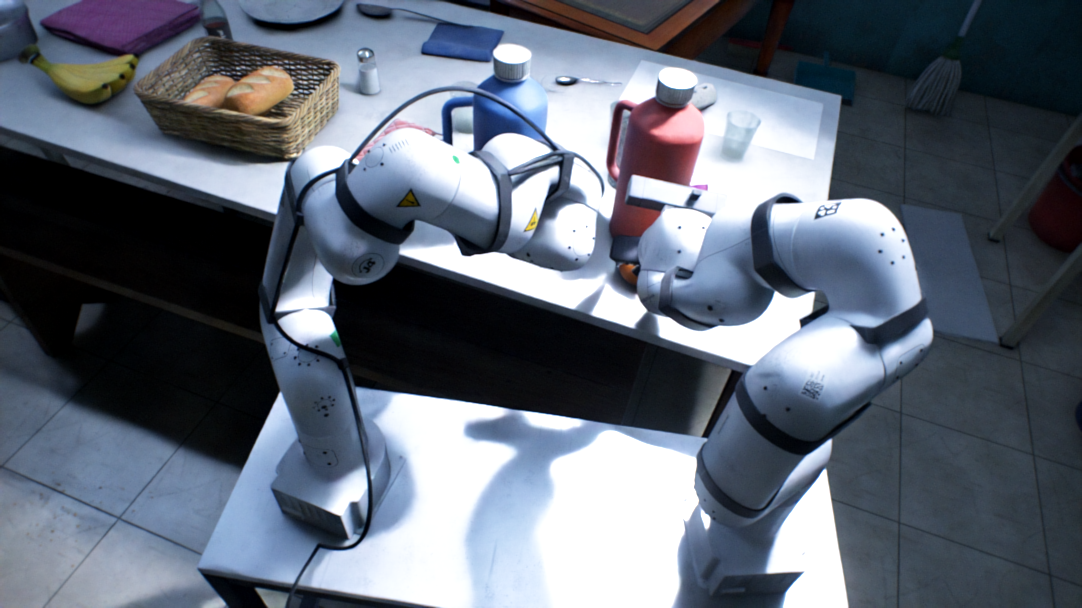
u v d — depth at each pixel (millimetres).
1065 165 2228
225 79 1255
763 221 627
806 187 1219
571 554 909
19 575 1410
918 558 1555
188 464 1597
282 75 1195
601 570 898
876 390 556
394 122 1230
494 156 693
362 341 1318
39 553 1442
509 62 904
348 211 618
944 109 2780
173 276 1399
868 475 1690
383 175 605
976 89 2971
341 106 1298
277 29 1479
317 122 1207
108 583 1410
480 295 1417
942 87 2732
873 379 547
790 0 2381
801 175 1242
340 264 635
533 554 906
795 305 1023
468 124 1285
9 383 1713
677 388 1830
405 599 858
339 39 1467
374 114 1288
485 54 1430
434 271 1045
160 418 1673
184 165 1153
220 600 1402
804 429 543
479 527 926
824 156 1287
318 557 886
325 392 749
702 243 698
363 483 878
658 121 918
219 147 1191
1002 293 2154
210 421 1676
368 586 866
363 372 1287
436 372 1280
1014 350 1997
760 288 658
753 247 629
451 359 1302
